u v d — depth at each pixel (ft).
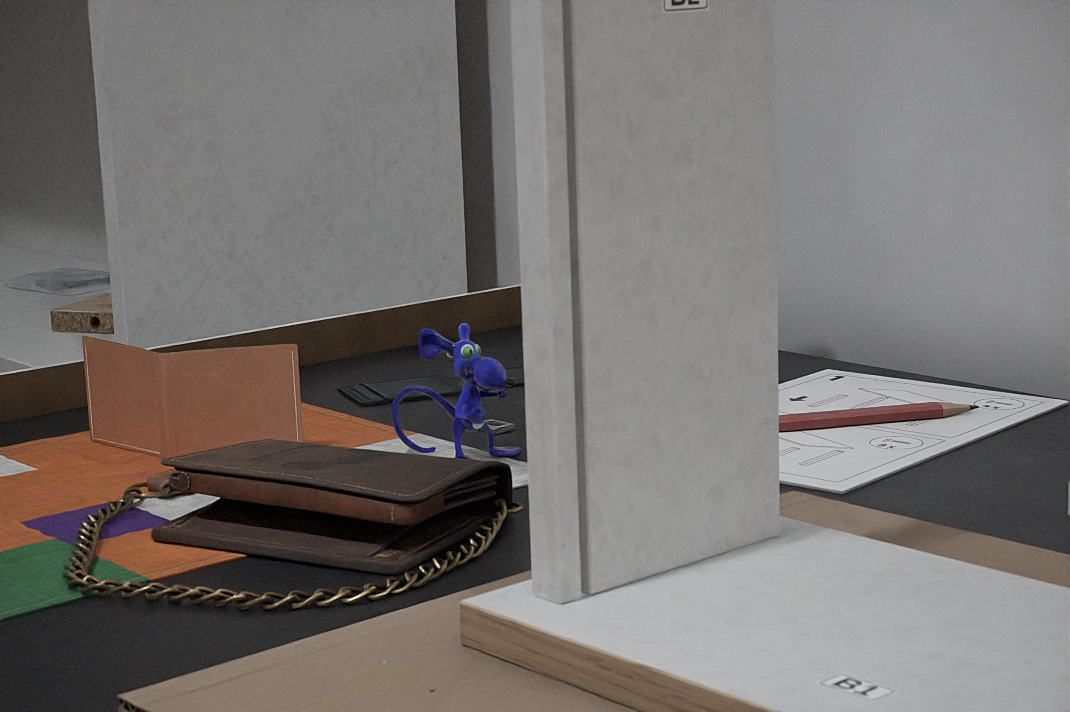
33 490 3.016
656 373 2.237
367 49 4.298
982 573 2.244
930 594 2.179
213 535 2.674
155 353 3.144
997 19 3.494
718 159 2.257
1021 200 3.515
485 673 2.138
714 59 2.232
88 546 2.660
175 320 4.083
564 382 2.146
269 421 3.162
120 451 3.240
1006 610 2.118
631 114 2.159
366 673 2.151
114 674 2.223
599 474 2.199
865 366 3.694
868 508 2.707
